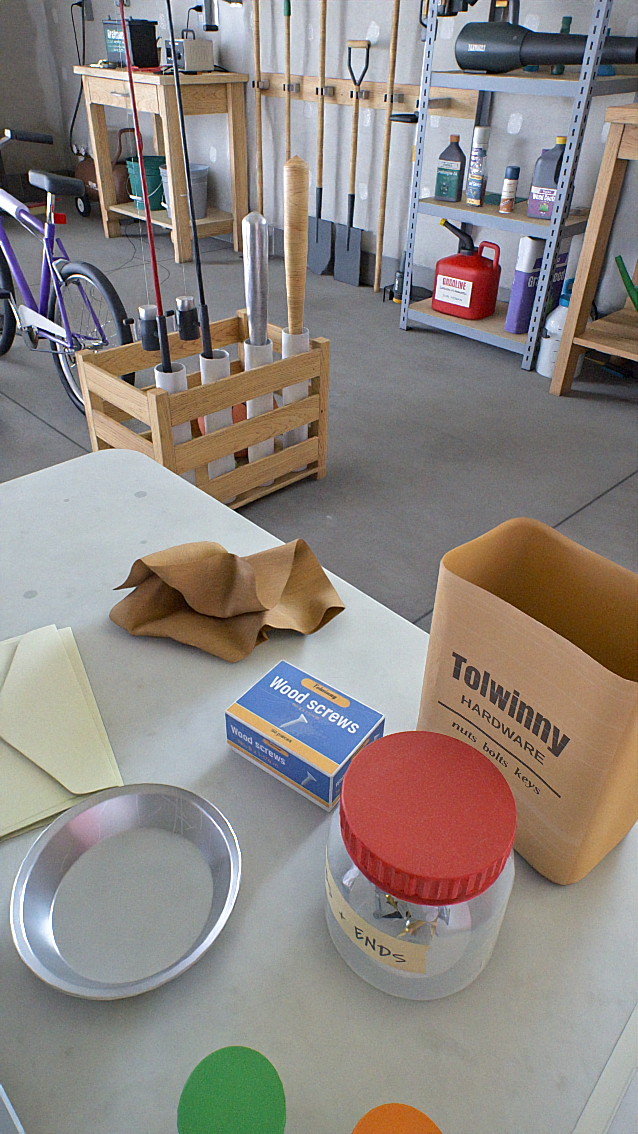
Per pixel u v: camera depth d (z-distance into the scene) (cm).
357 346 315.0
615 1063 32.7
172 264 414.8
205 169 415.1
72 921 36.2
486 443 243.1
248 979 35.1
